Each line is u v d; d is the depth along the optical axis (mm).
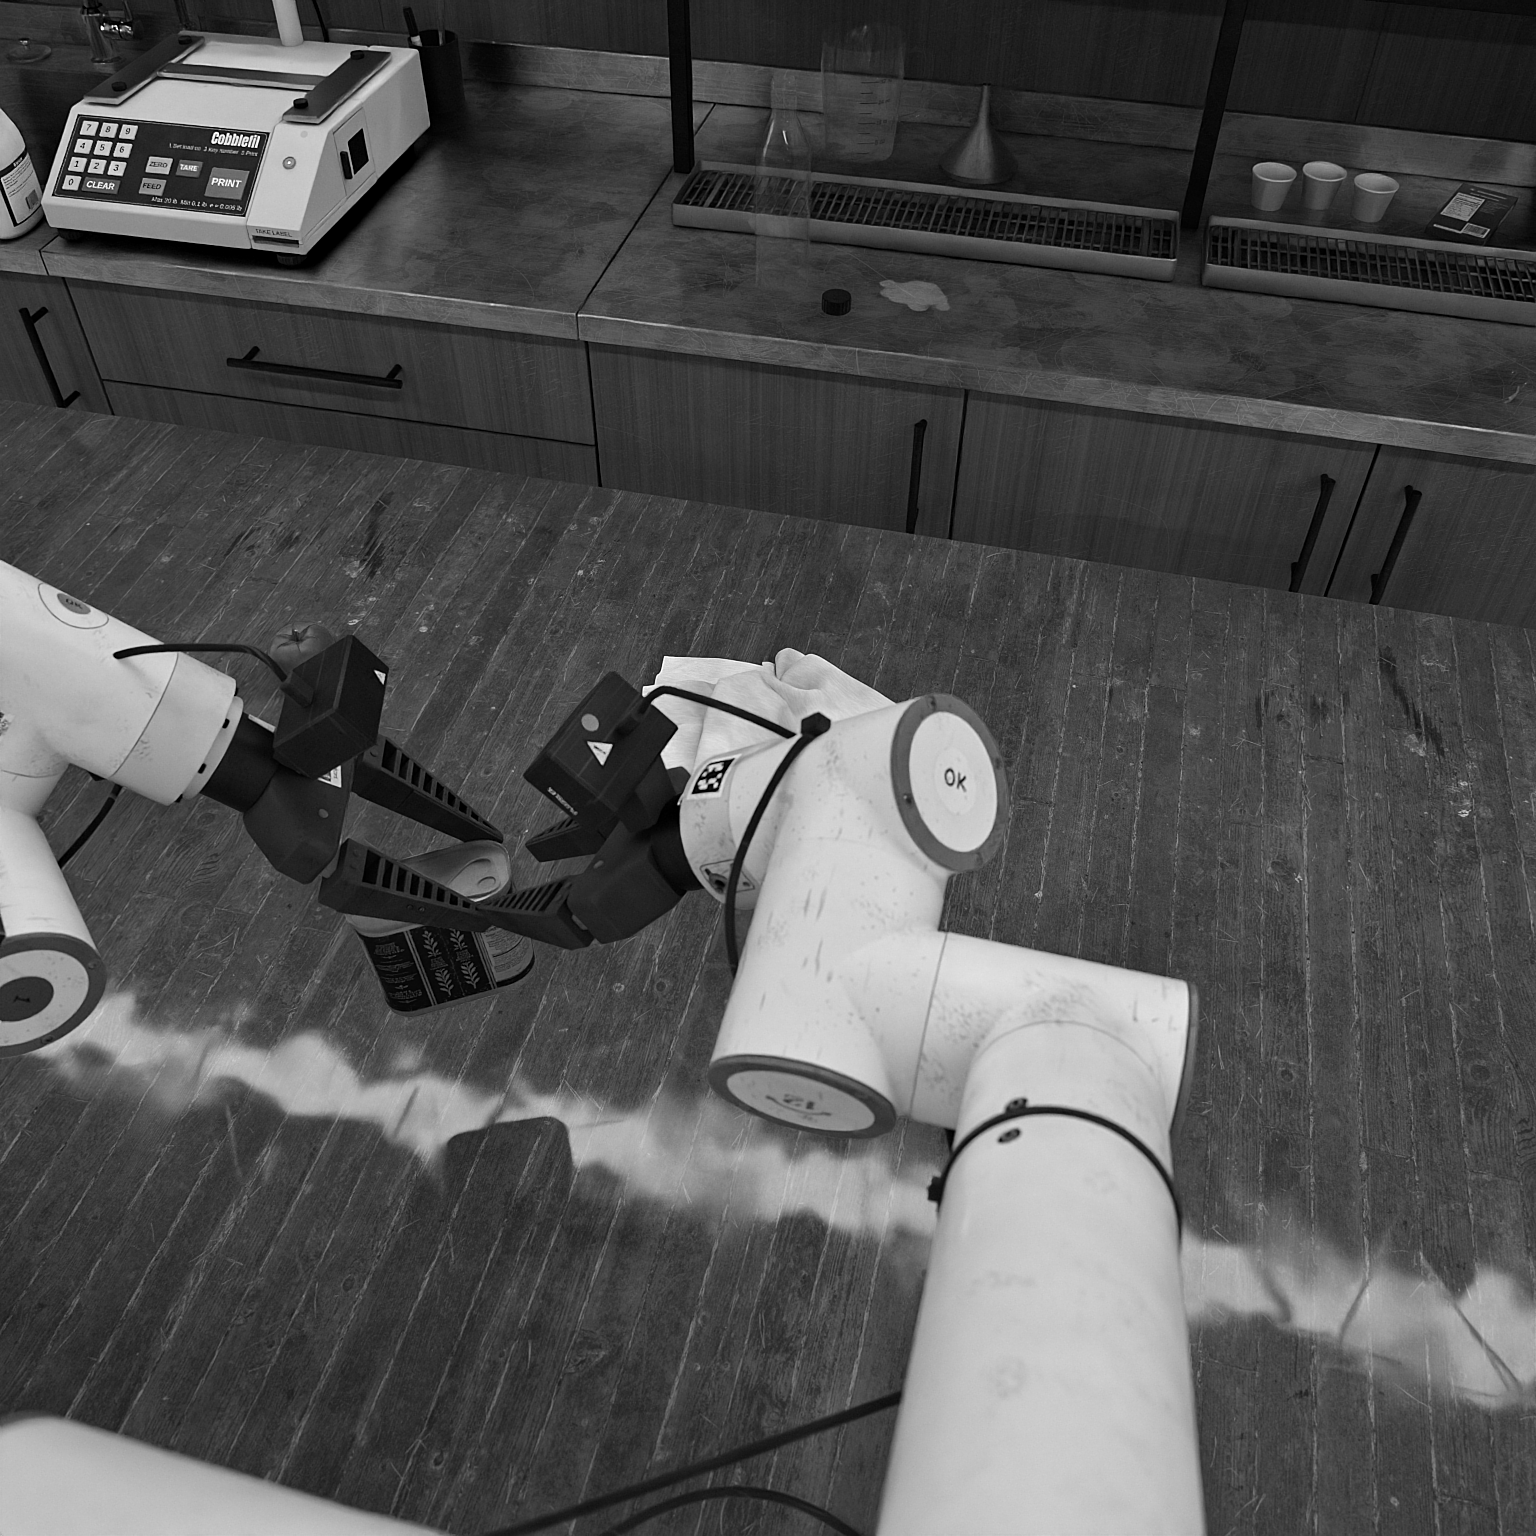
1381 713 1272
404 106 1937
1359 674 1308
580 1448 839
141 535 1446
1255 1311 897
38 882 703
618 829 766
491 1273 913
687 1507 817
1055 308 1707
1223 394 1578
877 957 577
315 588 1388
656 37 2093
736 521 1464
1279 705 1279
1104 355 1633
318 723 750
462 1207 944
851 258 1792
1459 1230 934
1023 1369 342
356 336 1819
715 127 2069
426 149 2015
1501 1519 812
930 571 1409
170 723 748
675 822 718
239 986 1065
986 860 635
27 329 1878
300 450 1550
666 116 2096
